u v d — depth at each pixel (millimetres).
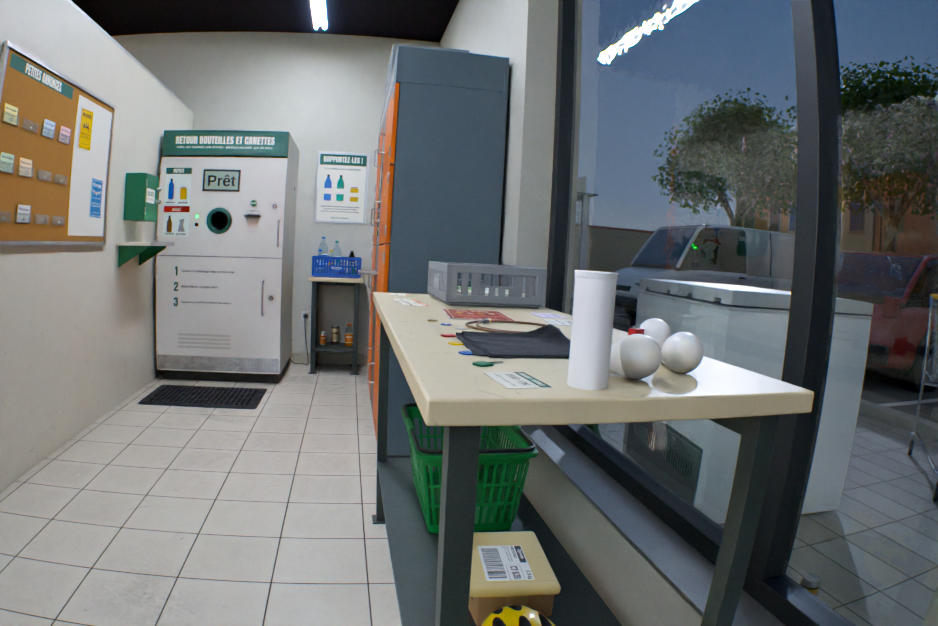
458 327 1144
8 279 1903
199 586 1497
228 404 3439
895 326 4603
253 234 3911
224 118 4552
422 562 1352
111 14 3742
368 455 2789
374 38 4715
